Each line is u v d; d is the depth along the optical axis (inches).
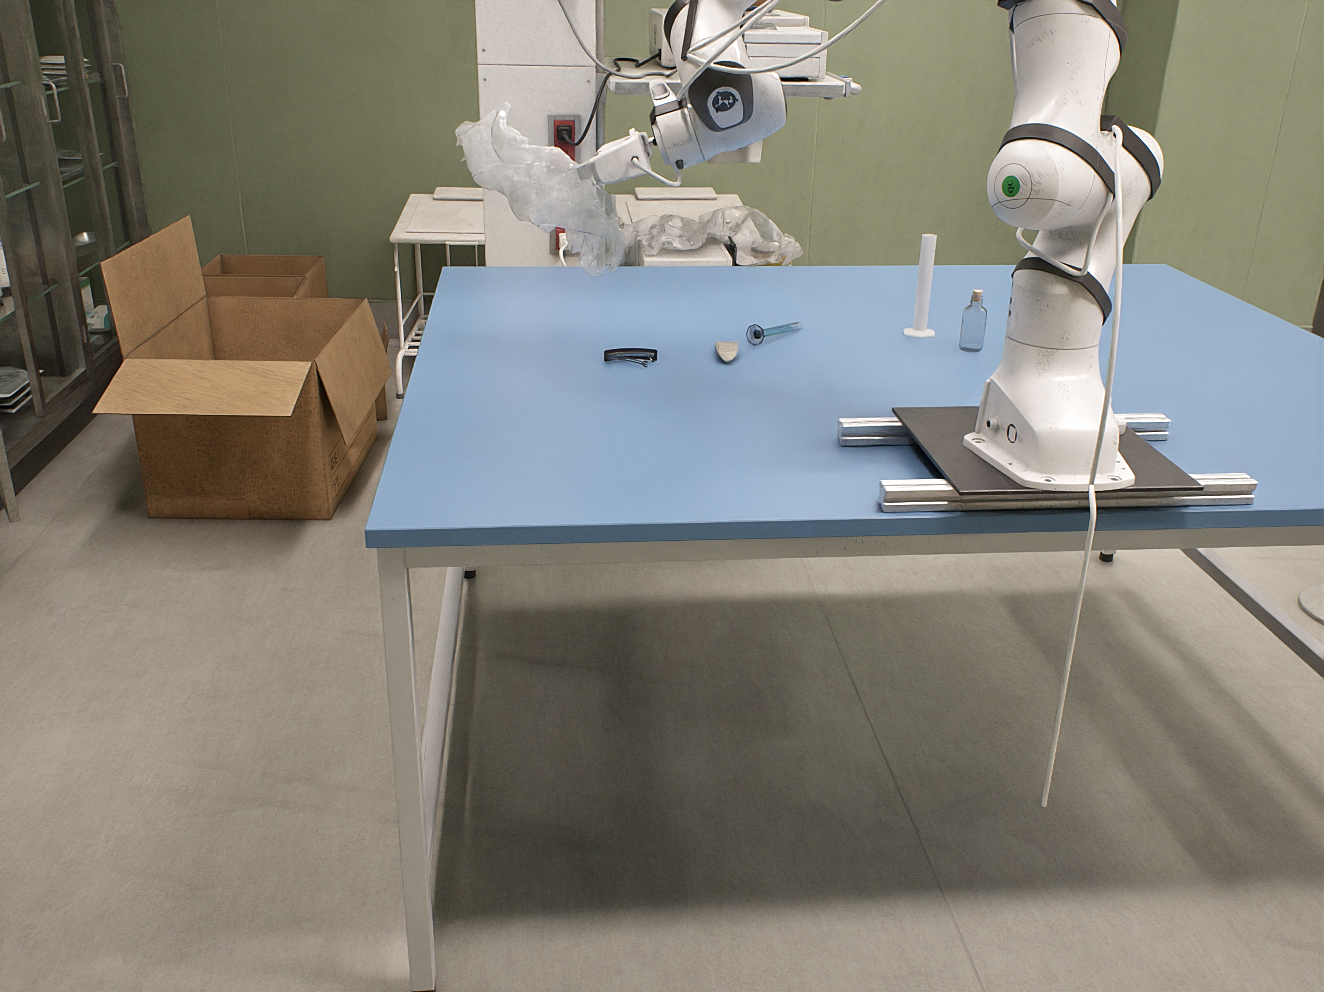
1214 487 58.02
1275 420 69.81
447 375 74.47
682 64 64.46
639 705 92.25
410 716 58.65
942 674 97.22
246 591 107.63
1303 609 108.19
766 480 60.24
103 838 77.46
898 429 64.62
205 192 166.86
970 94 170.33
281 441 118.08
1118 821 80.93
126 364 113.84
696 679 95.77
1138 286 99.01
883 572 113.43
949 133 172.18
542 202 109.68
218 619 103.02
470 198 162.82
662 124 67.07
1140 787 84.35
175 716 89.86
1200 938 71.38
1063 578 113.07
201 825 78.72
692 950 69.53
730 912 72.35
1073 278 56.11
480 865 75.67
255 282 157.04
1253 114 158.83
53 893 72.94
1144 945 70.75
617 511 56.47
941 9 165.59
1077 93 53.31
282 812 80.02
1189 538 58.91
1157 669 98.65
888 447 64.73
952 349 81.70
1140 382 75.84
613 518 55.75
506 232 110.46
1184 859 77.65
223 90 161.99
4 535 117.01
